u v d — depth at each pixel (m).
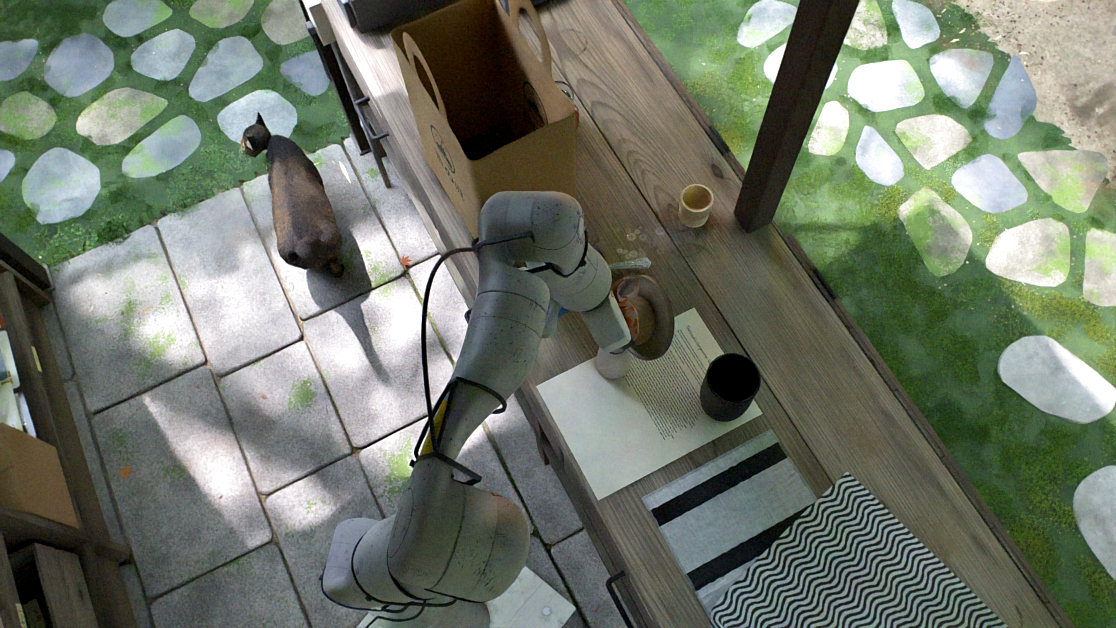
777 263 1.456
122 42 2.760
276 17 2.785
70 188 2.545
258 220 2.489
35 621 1.809
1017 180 2.482
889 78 2.634
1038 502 2.119
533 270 0.869
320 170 2.552
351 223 2.478
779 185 1.360
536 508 2.143
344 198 2.512
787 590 1.245
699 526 1.286
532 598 2.046
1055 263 2.375
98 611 1.875
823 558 1.262
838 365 1.382
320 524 2.140
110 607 1.891
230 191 2.530
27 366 2.107
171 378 2.312
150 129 2.623
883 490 1.301
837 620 1.228
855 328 1.408
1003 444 2.177
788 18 2.735
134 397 2.286
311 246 2.166
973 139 2.538
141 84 2.692
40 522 1.771
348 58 1.781
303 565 2.101
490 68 1.448
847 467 1.316
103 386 2.297
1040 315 2.315
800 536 1.275
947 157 2.518
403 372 2.294
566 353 1.401
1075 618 2.010
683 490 1.308
